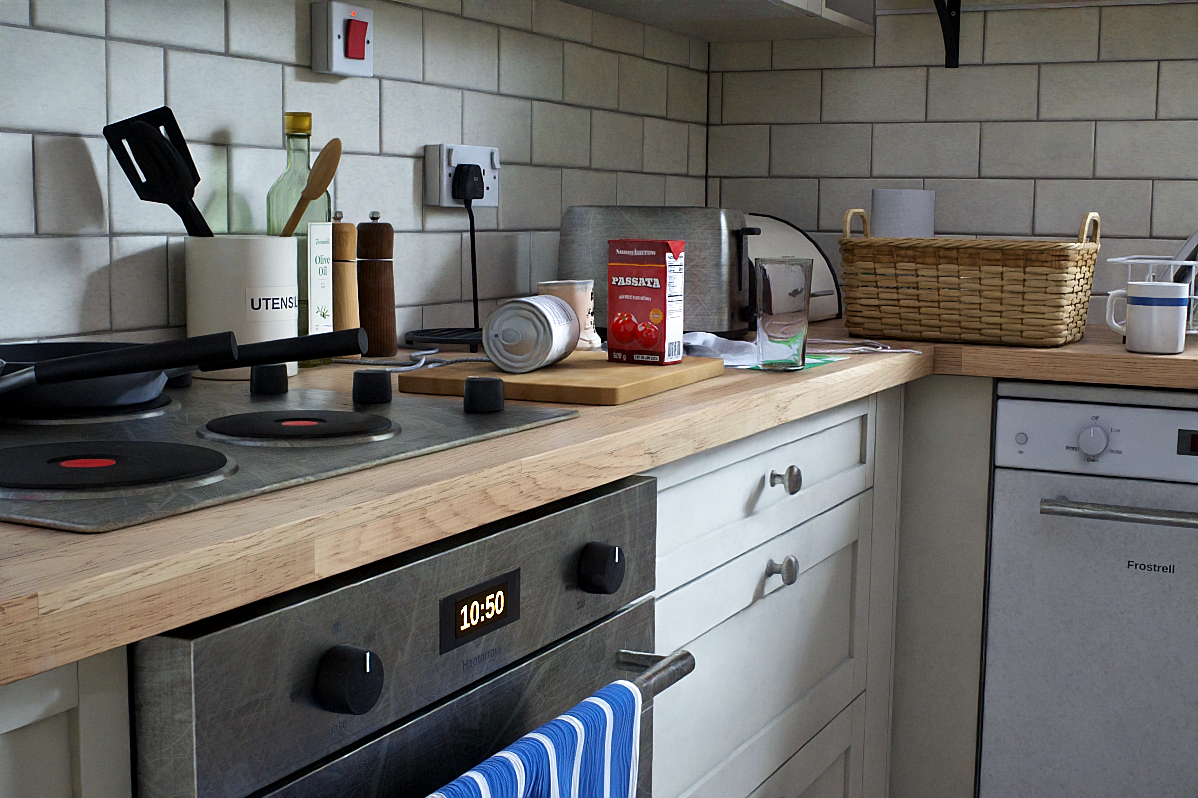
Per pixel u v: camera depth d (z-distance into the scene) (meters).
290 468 1.036
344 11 1.854
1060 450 2.133
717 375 1.718
